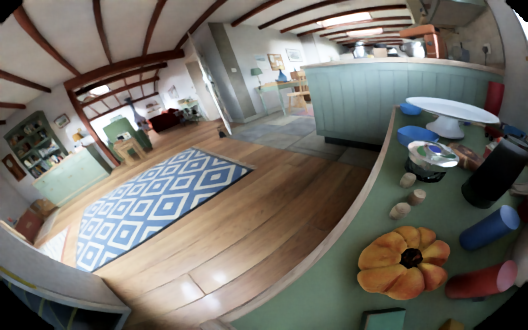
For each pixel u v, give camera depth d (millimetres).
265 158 1364
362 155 1077
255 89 2551
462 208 94
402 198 165
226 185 1094
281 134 1821
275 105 3019
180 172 1434
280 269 443
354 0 823
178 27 1291
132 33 939
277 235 629
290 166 1169
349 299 62
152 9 621
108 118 4685
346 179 887
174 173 1440
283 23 1916
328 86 949
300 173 1061
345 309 51
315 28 2261
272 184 1015
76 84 1172
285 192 915
